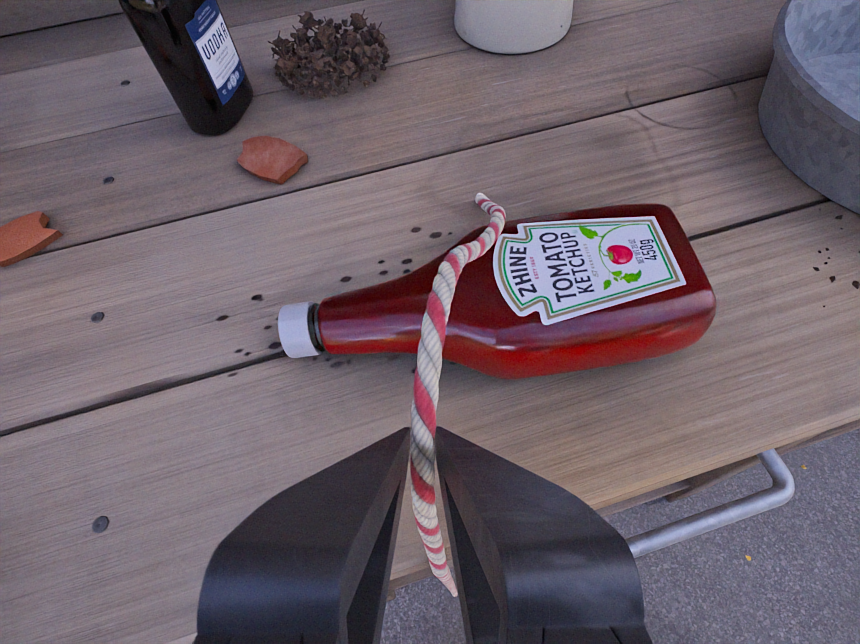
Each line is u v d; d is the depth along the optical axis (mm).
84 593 206
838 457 1047
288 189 330
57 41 445
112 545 215
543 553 68
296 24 439
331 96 380
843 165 277
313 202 320
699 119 344
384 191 322
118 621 200
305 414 243
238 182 334
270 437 238
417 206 314
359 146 347
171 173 342
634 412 235
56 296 290
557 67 385
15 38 451
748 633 893
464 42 410
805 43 356
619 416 234
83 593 206
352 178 331
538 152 335
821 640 882
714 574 945
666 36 400
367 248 298
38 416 251
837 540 965
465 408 241
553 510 80
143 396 253
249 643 63
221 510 221
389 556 109
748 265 277
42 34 453
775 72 309
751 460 723
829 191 294
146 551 213
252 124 367
